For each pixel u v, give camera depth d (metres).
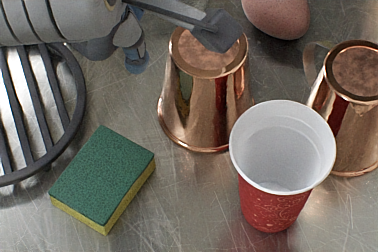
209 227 0.656
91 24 0.328
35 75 0.737
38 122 0.690
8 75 0.716
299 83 0.732
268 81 0.734
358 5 0.783
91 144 0.671
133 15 0.490
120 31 0.484
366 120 0.618
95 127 0.707
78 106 0.698
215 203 0.668
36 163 0.667
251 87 0.682
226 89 0.631
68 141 0.680
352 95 0.606
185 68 0.619
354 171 0.676
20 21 0.325
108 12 0.342
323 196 0.671
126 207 0.666
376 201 0.668
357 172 0.677
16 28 0.329
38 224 0.657
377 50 0.629
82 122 0.710
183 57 0.626
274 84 0.732
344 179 0.679
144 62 0.545
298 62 0.745
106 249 0.645
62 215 0.661
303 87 0.730
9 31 0.331
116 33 0.484
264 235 0.652
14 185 0.676
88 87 0.730
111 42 0.492
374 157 0.670
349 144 0.644
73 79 0.735
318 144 0.596
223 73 0.617
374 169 0.681
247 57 0.630
